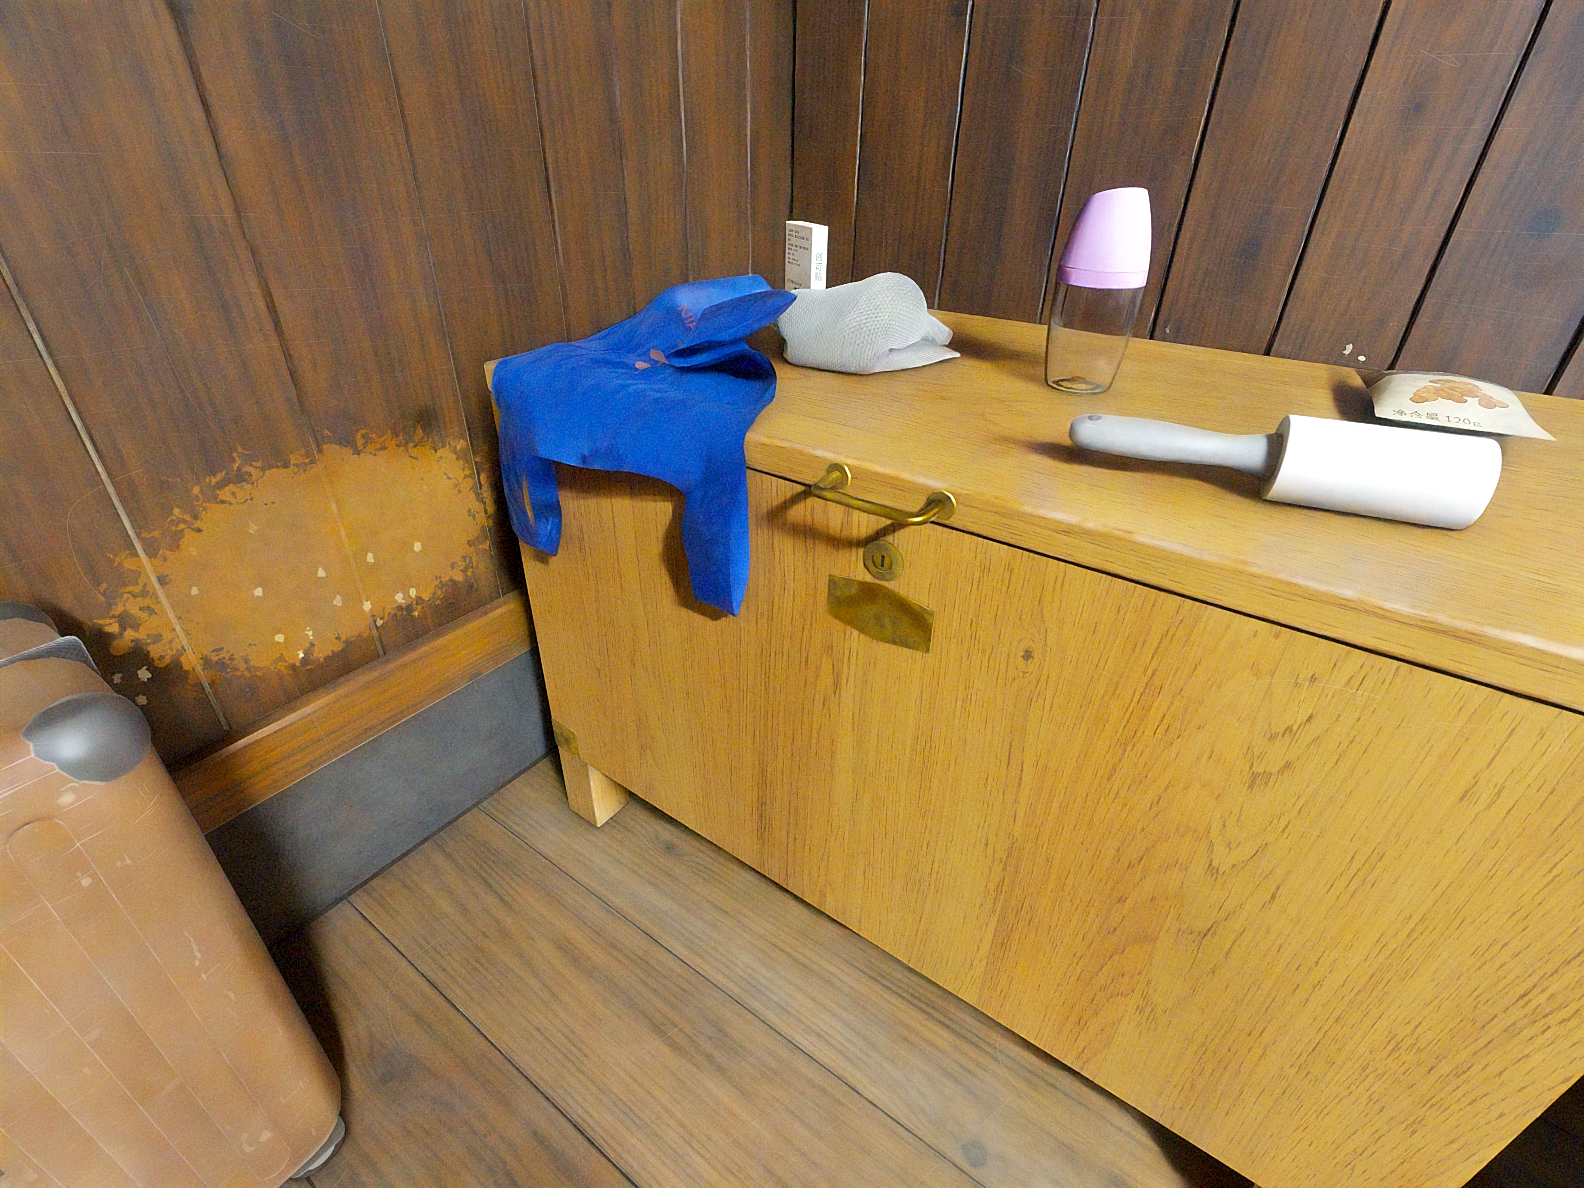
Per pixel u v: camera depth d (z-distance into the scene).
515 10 0.761
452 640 0.911
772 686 0.679
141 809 0.451
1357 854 0.432
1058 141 0.952
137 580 0.652
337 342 0.723
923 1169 0.690
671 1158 0.695
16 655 0.464
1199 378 0.709
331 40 0.644
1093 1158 0.700
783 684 0.669
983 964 0.666
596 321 0.964
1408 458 0.418
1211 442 0.465
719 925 0.901
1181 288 0.939
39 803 0.404
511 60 0.774
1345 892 0.445
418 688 0.893
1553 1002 0.403
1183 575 0.421
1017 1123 0.724
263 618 0.747
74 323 0.569
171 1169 0.531
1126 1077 0.618
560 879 0.954
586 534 0.753
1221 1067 0.555
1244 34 0.809
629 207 0.951
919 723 0.591
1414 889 0.421
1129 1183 0.683
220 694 0.736
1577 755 0.352
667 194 0.994
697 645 0.720
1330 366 0.753
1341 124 0.794
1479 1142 0.460
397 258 0.743
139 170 0.571
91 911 0.438
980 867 0.618
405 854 0.989
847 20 1.041
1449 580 0.386
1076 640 0.481
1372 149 0.788
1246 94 0.828
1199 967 0.530
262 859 0.825
